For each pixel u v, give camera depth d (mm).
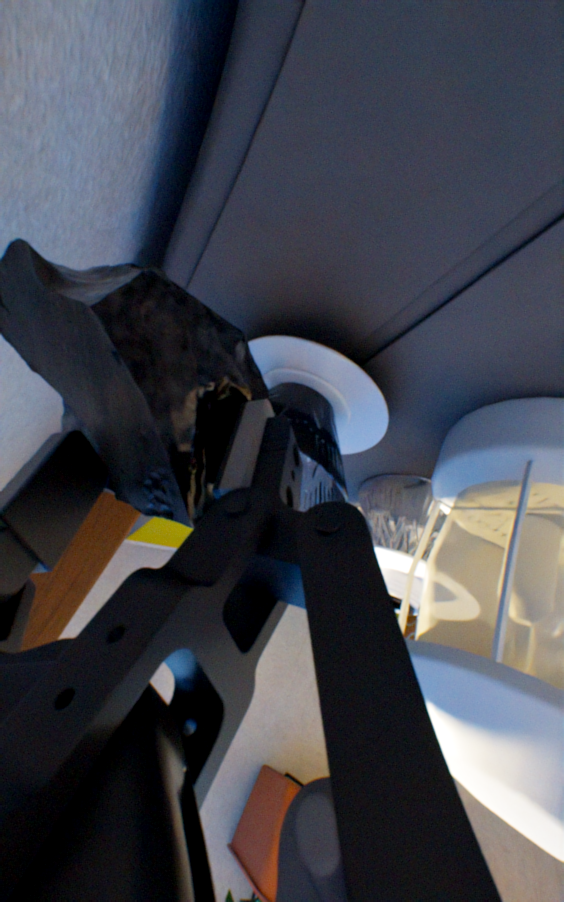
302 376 300
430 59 179
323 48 189
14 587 116
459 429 296
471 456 272
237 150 233
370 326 277
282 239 256
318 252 253
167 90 251
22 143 171
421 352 277
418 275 239
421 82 184
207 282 306
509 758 197
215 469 127
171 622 68
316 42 189
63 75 174
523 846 1492
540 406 263
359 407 306
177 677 88
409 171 205
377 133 199
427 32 176
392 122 195
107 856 55
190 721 86
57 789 57
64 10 164
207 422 121
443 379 286
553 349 242
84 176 219
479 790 214
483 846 1441
